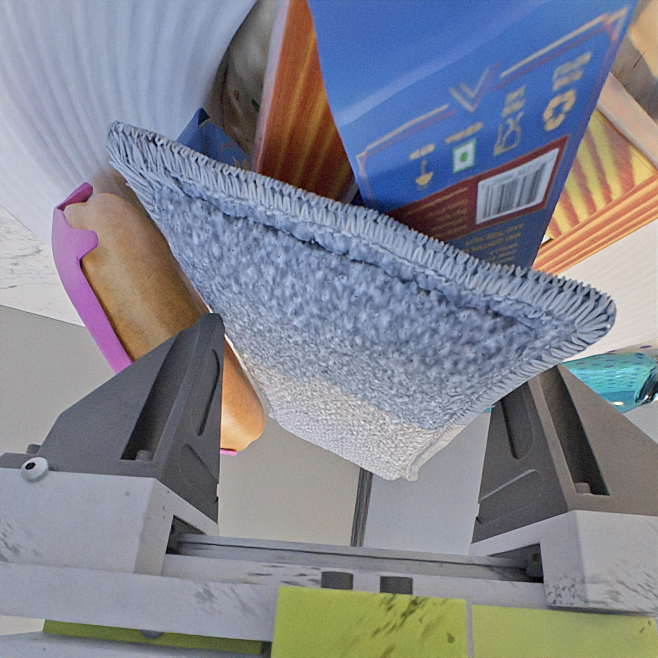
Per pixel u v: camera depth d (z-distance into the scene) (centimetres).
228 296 6.9
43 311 28.0
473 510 58.2
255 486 54.5
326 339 6.7
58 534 5.3
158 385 7.0
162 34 5.8
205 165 5.2
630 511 5.6
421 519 67.5
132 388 6.7
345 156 5.9
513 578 6.6
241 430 12.0
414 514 68.7
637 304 12.3
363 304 5.7
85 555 5.2
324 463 65.6
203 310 13.3
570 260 9.4
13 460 5.9
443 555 6.7
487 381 6.1
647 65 6.1
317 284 5.8
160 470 5.8
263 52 6.7
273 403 13.2
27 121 7.2
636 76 6.2
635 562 5.1
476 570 6.7
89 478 5.5
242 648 5.6
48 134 7.6
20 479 5.5
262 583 6.0
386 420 9.1
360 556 6.8
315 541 71.7
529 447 6.9
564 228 8.0
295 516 64.3
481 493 8.7
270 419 52.3
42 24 5.6
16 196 9.1
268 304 6.6
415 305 5.4
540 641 5.6
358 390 8.1
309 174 6.2
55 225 7.7
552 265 9.6
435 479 63.2
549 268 9.7
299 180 6.3
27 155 8.0
